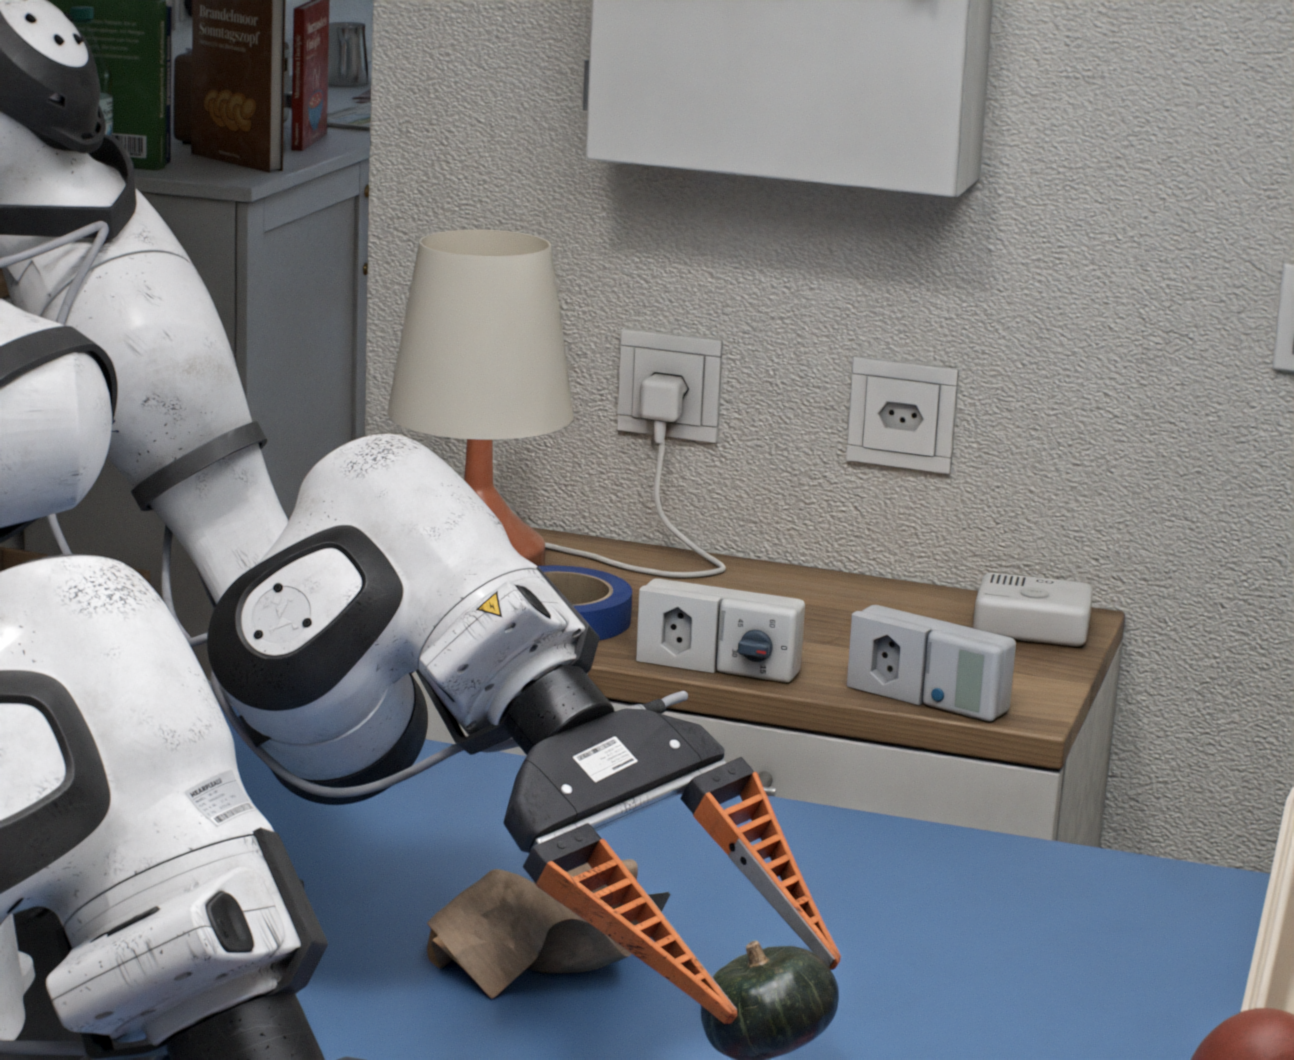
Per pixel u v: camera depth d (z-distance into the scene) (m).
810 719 1.941
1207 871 1.746
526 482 2.298
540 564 2.155
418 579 1.434
